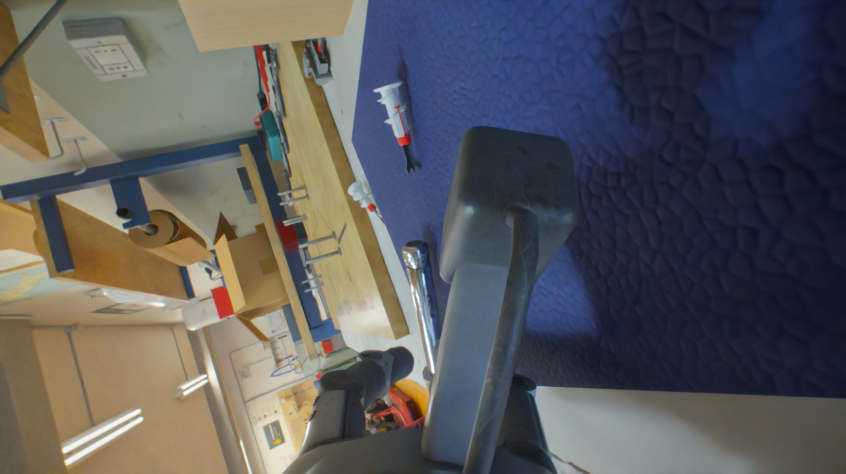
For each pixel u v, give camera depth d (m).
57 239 0.997
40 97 0.769
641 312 0.099
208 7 0.193
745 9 0.062
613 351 0.112
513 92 0.118
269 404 7.248
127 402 3.470
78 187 1.015
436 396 0.066
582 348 0.125
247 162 1.120
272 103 0.882
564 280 0.123
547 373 0.149
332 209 0.441
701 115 0.072
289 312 1.187
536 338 0.149
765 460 0.085
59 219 1.015
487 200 0.053
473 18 0.125
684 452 0.104
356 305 0.500
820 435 0.074
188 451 4.450
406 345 0.374
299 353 7.587
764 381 0.076
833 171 0.058
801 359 0.069
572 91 0.098
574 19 0.091
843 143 0.056
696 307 0.085
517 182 0.055
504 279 0.064
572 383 0.136
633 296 0.100
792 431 0.078
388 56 0.196
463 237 0.059
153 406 3.949
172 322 4.991
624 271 0.100
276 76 0.509
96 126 0.908
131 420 3.294
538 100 0.110
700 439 0.099
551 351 0.142
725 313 0.079
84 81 0.770
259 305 1.159
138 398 3.694
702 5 0.067
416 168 0.207
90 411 2.874
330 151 0.358
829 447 0.073
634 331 0.103
